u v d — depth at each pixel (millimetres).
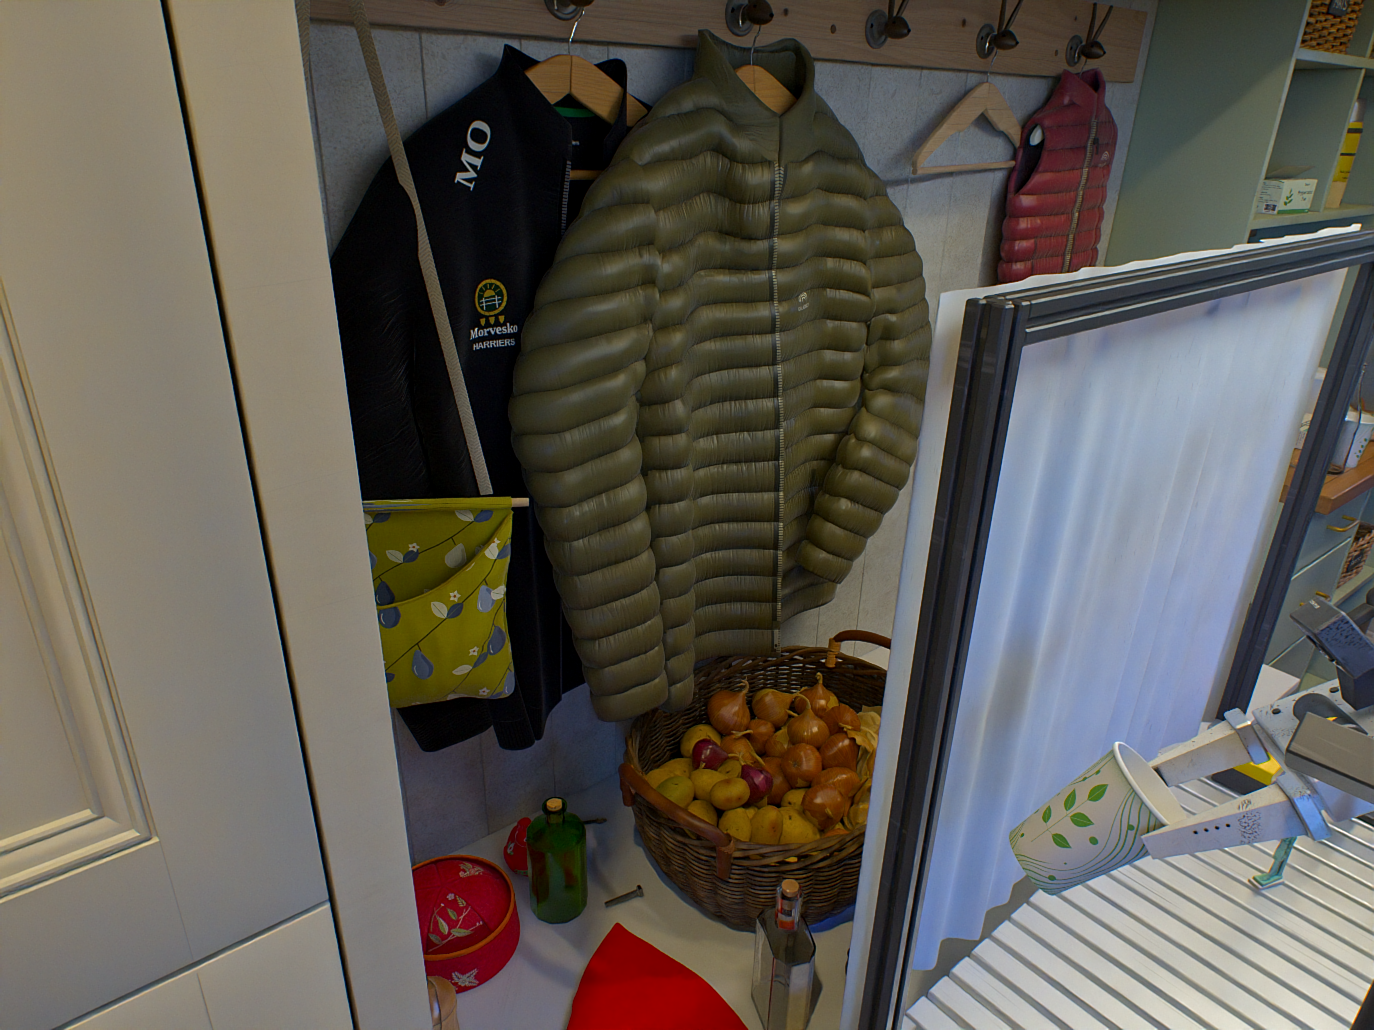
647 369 1201
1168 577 1044
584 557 1201
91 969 432
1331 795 573
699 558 1453
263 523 419
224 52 342
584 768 1600
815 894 1246
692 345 1285
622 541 1213
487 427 1163
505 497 1150
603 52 1170
